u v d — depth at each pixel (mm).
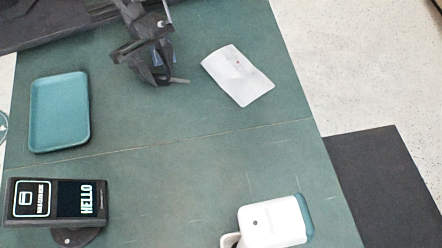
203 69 947
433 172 1784
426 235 1625
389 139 1876
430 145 1860
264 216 560
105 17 1023
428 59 2151
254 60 960
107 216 672
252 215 563
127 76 938
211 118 869
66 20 978
